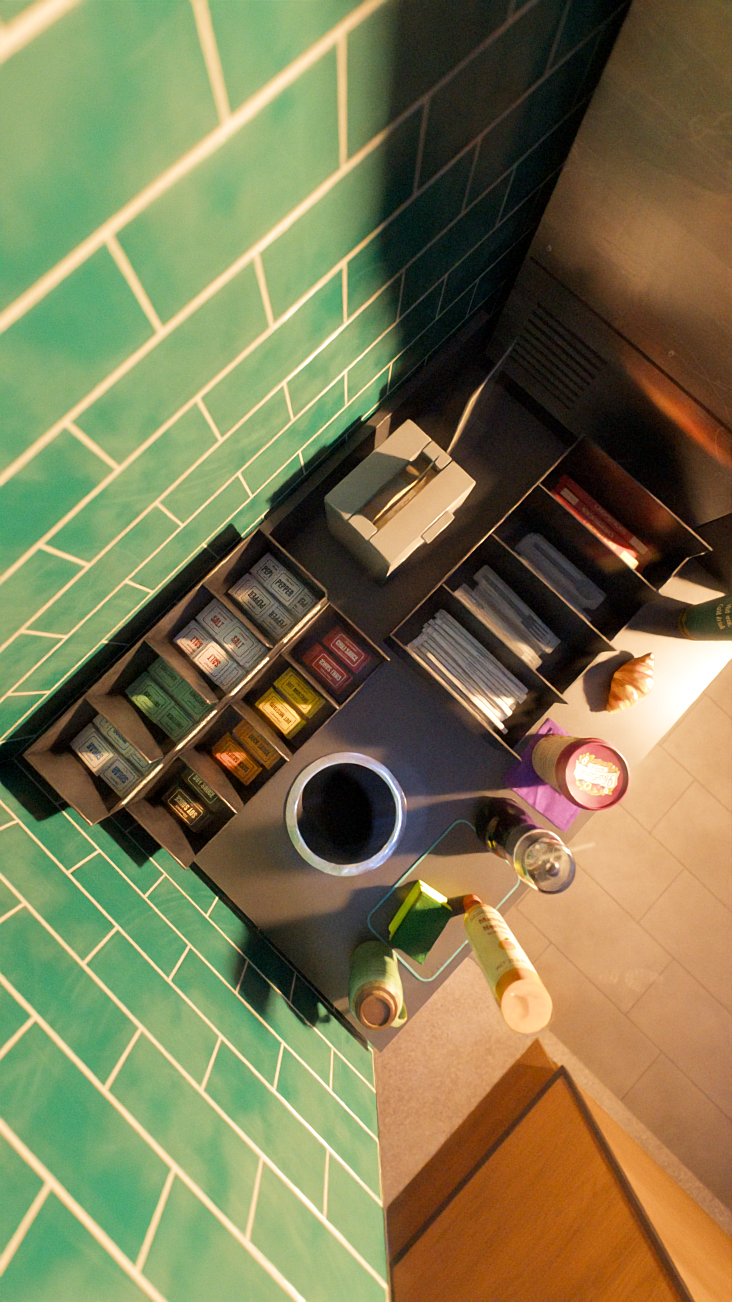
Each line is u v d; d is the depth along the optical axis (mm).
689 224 407
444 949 654
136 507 387
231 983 554
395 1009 567
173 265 251
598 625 698
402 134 304
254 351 354
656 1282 840
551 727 684
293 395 443
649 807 1518
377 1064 1439
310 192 283
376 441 668
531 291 572
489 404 735
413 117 300
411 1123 1423
